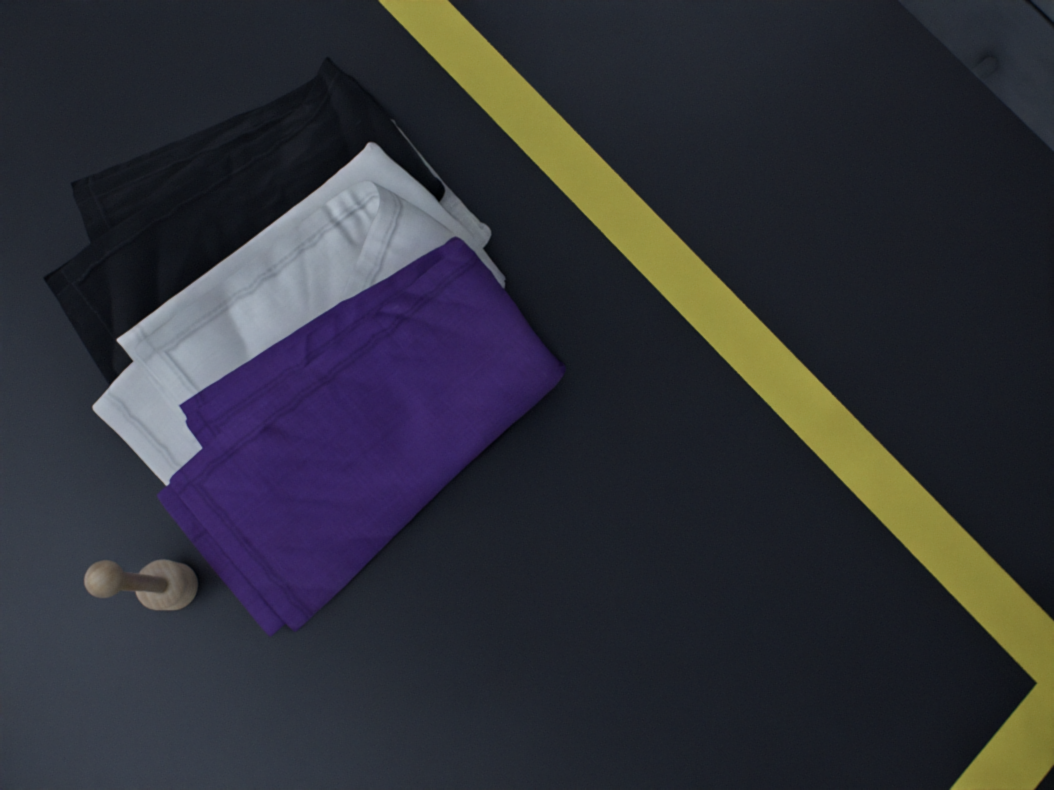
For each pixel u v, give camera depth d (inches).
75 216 17.84
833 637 17.50
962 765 17.19
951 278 19.55
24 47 18.54
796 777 16.83
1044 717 17.55
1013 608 18.00
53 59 18.55
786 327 18.88
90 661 16.02
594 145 19.38
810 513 18.02
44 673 15.90
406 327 17.10
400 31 19.53
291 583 16.37
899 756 17.11
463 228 17.81
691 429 18.16
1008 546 18.29
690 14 20.39
